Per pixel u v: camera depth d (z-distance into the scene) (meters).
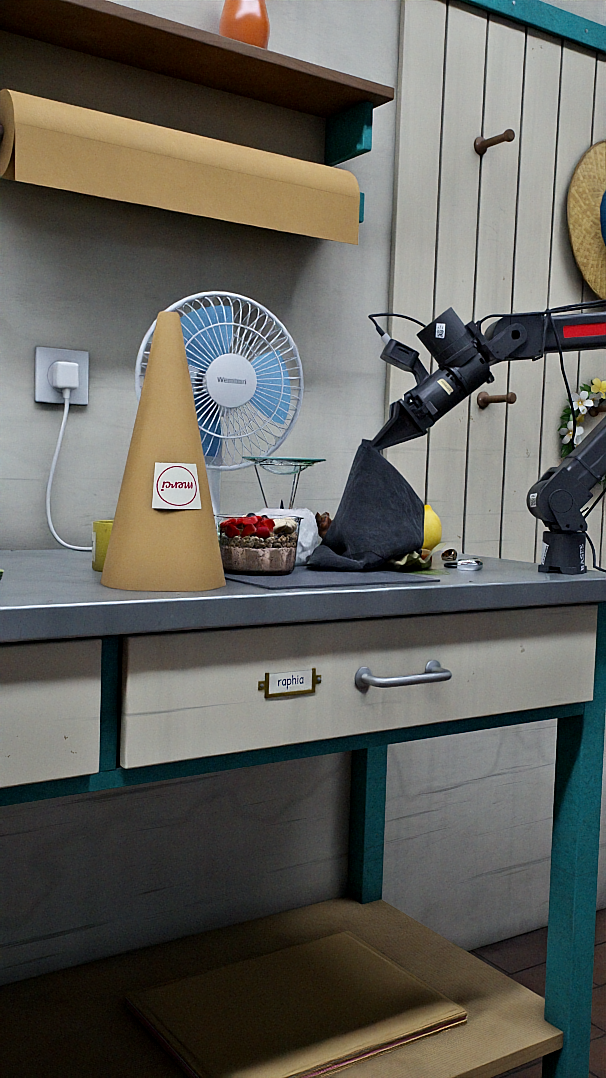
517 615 1.358
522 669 1.371
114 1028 1.488
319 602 1.157
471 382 1.423
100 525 1.276
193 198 1.524
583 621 1.431
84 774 1.032
